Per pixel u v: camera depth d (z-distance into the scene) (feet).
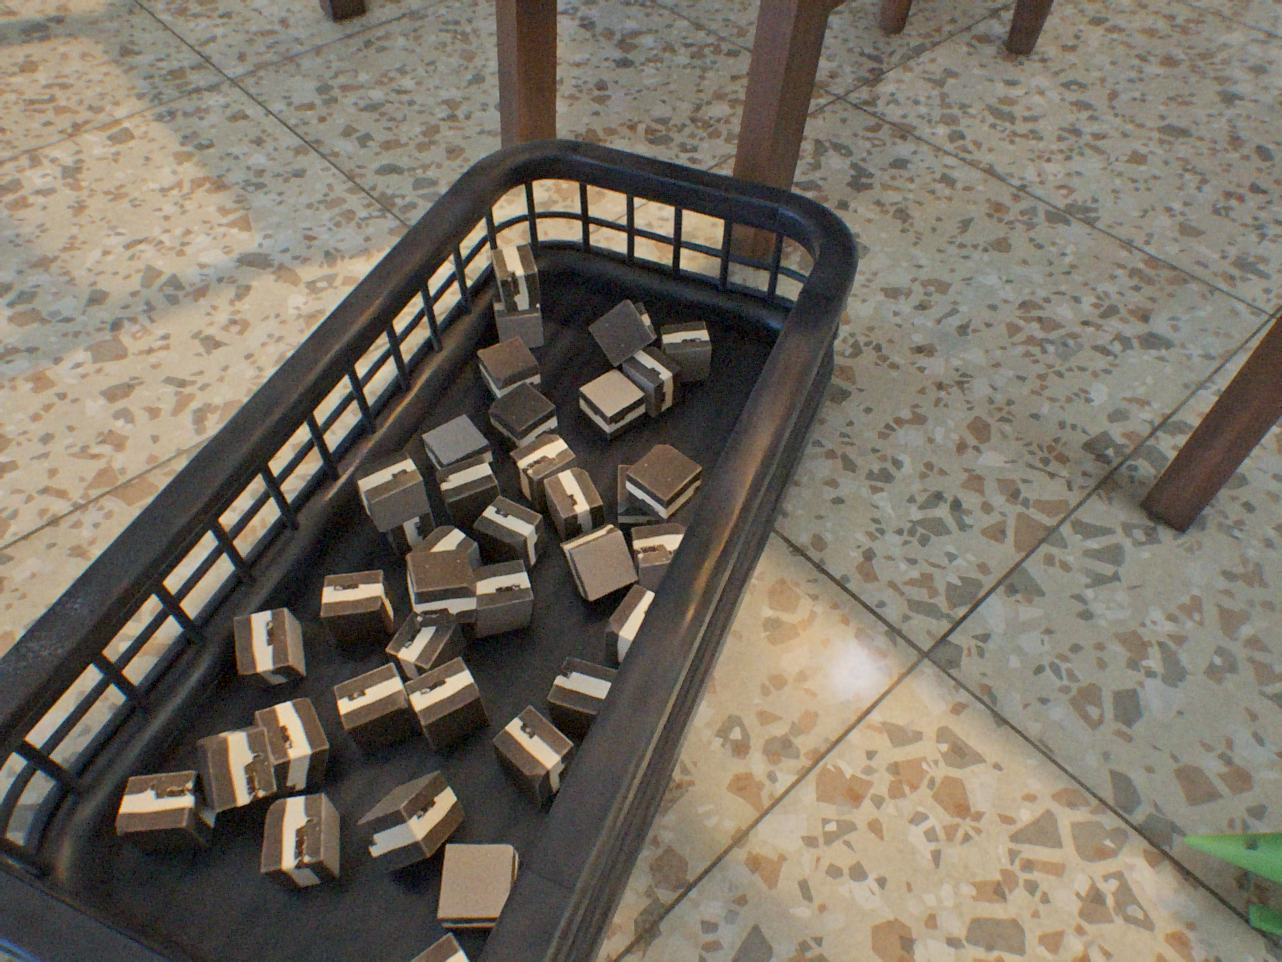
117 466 1.868
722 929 1.333
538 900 1.014
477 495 1.676
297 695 1.526
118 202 2.421
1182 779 1.472
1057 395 1.994
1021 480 1.848
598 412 1.834
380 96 2.754
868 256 2.289
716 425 1.899
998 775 1.474
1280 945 1.325
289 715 1.396
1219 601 1.675
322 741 1.380
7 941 0.992
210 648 1.514
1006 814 1.436
